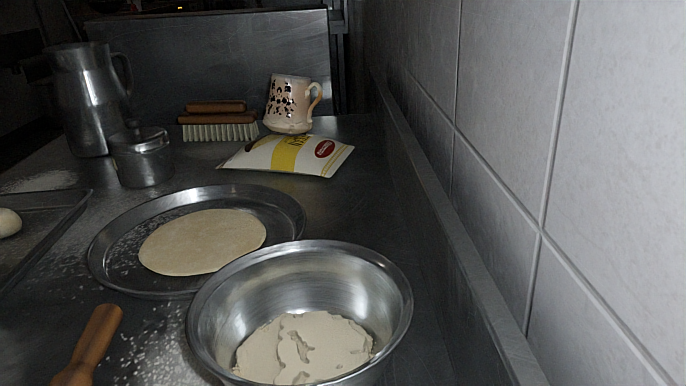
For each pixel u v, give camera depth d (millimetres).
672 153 161
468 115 401
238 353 368
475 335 286
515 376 227
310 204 627
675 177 160
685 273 159
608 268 204
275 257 407
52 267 520
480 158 376
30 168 810
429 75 551
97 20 988
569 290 241
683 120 155
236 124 888
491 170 351
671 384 169
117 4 4789
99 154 836
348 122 954
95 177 756
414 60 643
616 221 196
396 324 349
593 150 210
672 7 157
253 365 361
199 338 316
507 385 233
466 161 417
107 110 818
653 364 178
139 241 559
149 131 712
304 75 1048
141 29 994
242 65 1033
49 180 750
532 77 269
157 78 1039
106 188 713
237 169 749
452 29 436
